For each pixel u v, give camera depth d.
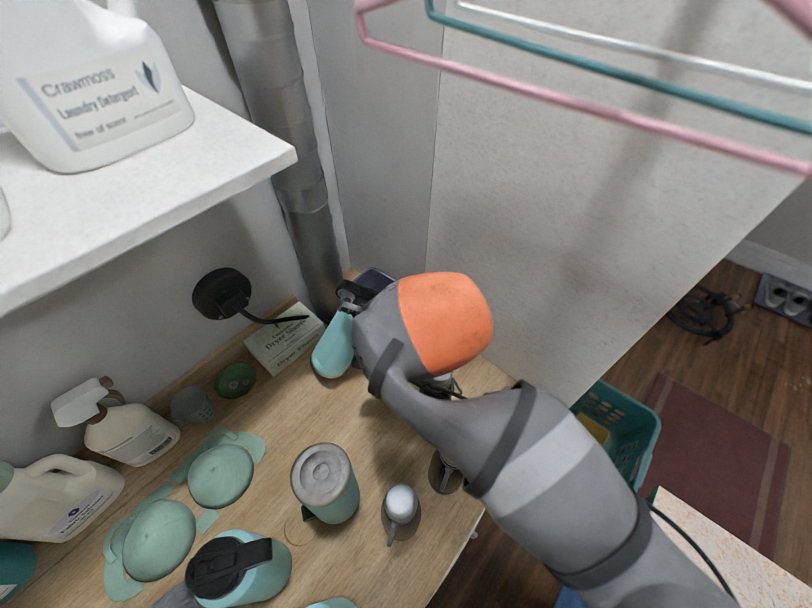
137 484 0.766
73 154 0.367
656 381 1.910
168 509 0.715
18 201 0.353
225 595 0.490
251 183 0.405
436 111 0.588
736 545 0.816
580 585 0.345
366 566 0.689
